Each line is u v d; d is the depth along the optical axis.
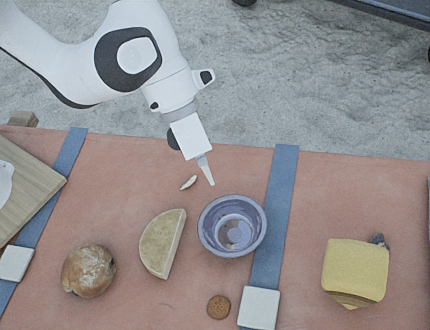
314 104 1.725
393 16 1.530
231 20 2.101
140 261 0.887
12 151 1.089
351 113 1.670
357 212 0.864
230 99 1.816
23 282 0.904
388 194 0.873
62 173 1.044
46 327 0.838
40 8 2.442
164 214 0.903
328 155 0.941
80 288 0.831
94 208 0.978
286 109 1.735
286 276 0.819
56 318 0.846
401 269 0.791
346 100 1.709
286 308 0.786
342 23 1.958
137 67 0.658
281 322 0.774
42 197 0.993
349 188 0.895
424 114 1.610
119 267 0.888
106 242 0.925
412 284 0.773
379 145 1.569
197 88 0.761
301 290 0.799
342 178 0.909
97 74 0.640
